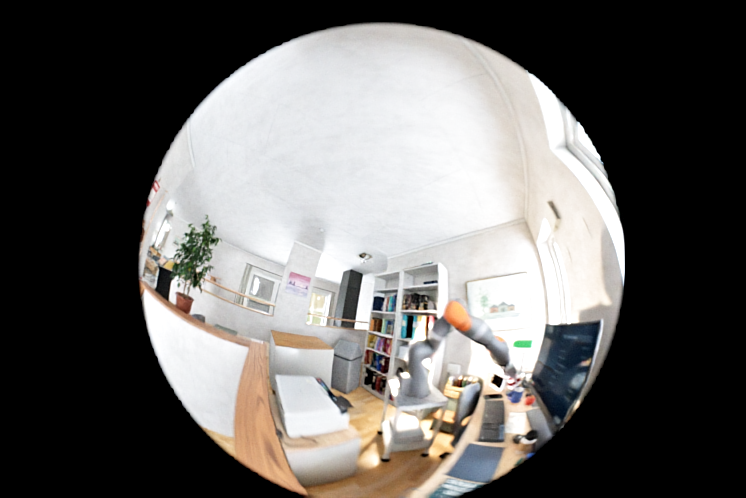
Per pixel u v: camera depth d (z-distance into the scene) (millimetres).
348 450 248
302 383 551
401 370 1482
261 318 1738
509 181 758
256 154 701
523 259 1003
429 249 2088
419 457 307
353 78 280
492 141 517
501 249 1247
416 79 269
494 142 516
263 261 4144
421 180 1082
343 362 1596
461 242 1705
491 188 921
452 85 243
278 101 299
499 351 451
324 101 426
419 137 698
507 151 521
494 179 820
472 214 1321
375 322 2031
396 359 1563
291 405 319
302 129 616
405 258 2409
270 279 4387
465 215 1368
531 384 245
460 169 867
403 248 2363
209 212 1334
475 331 578
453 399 862
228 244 3054
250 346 535
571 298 271
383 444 508
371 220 1756
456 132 577
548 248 728
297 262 2458
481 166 763
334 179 1161
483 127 450
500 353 444
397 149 828
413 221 1663
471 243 1586
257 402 170
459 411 403
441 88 291
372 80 303
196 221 1499
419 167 956
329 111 513
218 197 1058
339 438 286
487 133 478
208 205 1130
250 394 184
